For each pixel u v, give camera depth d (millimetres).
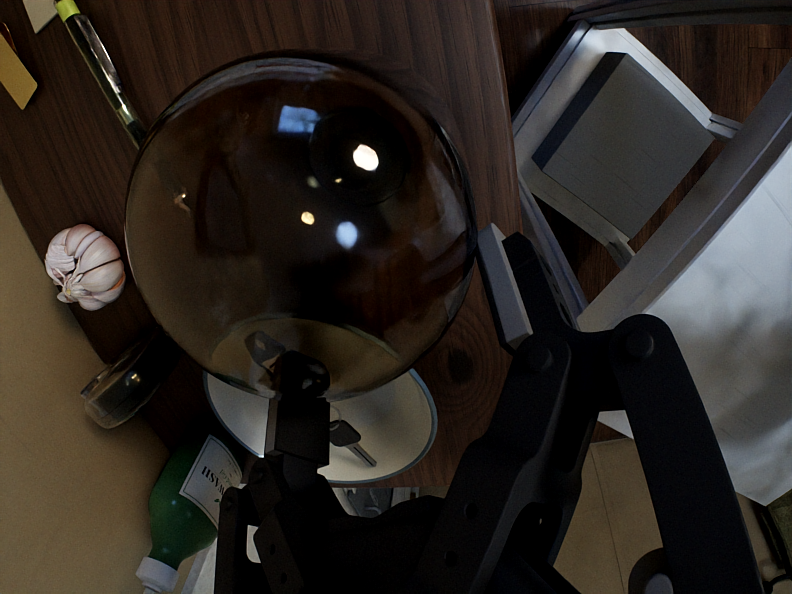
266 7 157
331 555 85
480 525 62
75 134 197
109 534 276
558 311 83
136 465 326
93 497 271
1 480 197
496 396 267
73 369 279
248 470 358
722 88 762
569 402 77
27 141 200
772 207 186
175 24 162
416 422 259
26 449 223
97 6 157
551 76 712
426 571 63
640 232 995
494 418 76
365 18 158
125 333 279
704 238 209
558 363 72
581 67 684
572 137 669
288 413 130
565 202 836
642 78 593
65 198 221
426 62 166
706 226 211
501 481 63
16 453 214
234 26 163
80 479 263
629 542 1093
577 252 1052
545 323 84
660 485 50
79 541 245
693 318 233
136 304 262
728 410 274
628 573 1011
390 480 335
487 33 156
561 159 694
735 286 216
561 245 1047
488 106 173
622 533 1127
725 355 245
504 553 65
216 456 307
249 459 346
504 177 190
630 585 51
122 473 307
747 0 238
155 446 355
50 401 252
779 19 223
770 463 309
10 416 216
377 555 78
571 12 741
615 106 627
